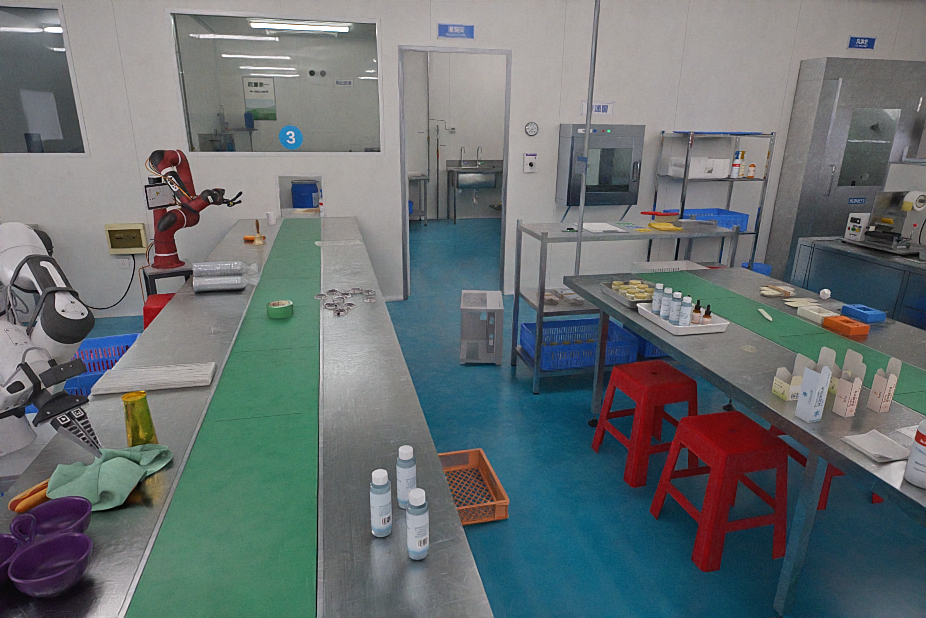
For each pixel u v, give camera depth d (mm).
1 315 1594
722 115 5402
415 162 9330
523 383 3568
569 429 3035
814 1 5259
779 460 2048
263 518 1156
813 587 2011
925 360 1994
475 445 2873
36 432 1783
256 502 1205
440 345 4162
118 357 2461
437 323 4620
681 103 5272
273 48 8360
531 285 5496
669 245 5706
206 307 2465
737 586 2011
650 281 2957
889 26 5512
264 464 1338
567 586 2002
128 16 4109
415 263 6588
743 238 5879
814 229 5638
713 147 5484
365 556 1061
